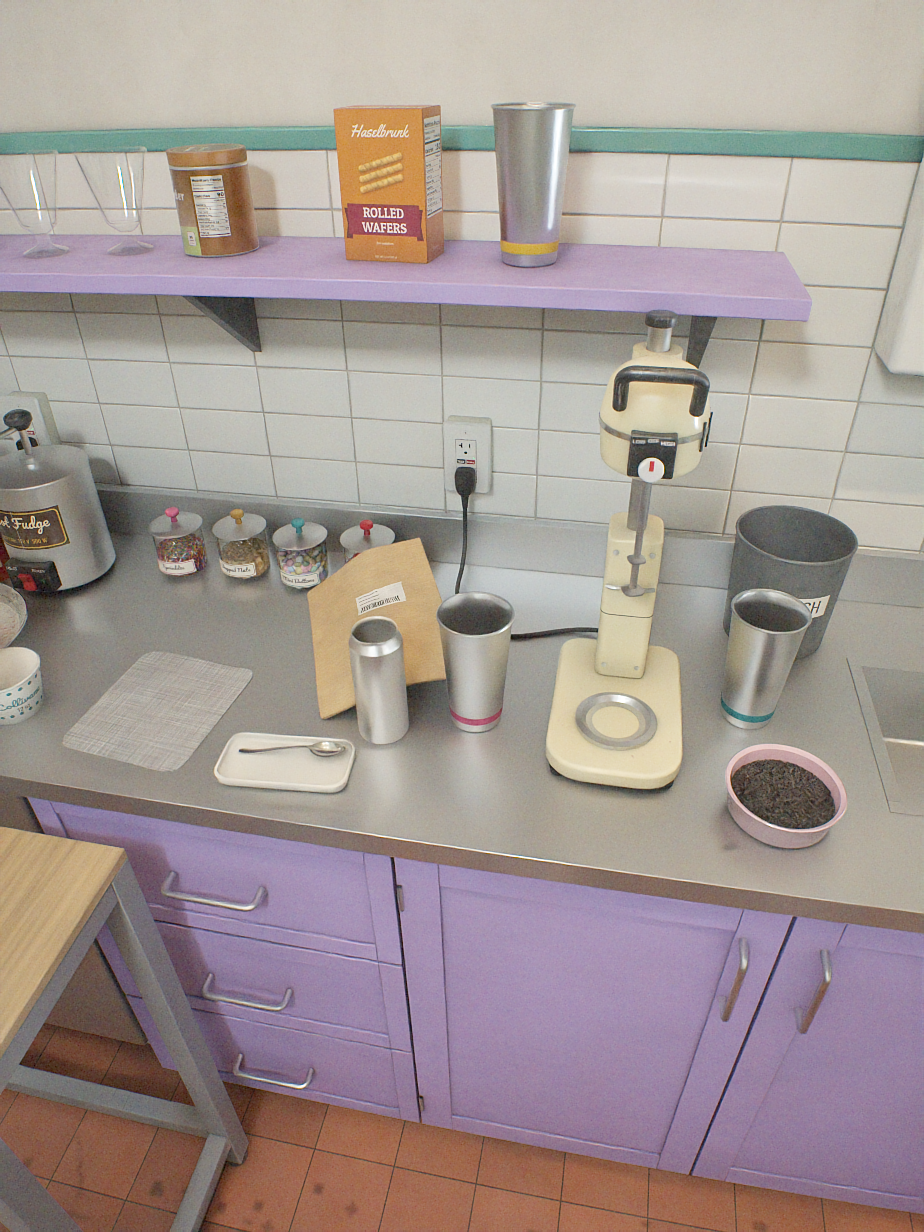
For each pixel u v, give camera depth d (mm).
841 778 1007
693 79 989
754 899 886
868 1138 1180
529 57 1009
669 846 927
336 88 1069
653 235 1095
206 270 1002
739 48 961
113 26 1072
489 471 1313
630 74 999
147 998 1109
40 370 1397
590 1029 1138
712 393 1204
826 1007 1006
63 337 1352
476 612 1060
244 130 1109
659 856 916
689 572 1347
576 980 1072
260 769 1027
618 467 802
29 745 1069
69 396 1417
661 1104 1230
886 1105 1117
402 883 1011
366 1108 1430
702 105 1003
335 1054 1337
